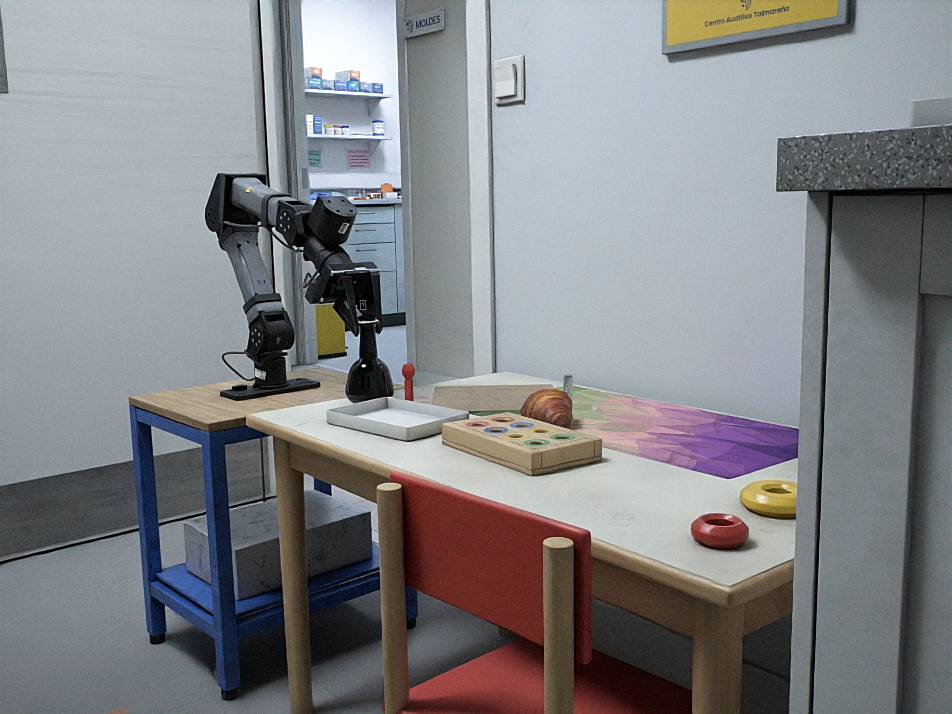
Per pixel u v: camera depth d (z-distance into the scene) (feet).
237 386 5.979
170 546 8.080
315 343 17.241
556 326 6.005
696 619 2.936
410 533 3.443
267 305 5.973
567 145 5.747
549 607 2.828
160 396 6.028
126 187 8.084
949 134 1.987
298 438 4.665
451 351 13.642
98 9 7.781
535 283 6.112
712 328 5.066
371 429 4.611
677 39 4.974
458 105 12.879
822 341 2.417
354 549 6.274
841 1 4.256
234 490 9.056
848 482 2.404
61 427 7.941
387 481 4.330
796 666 2.589
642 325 5.447
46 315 7.767
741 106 4.770
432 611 6.690
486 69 6.184
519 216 6.157
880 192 2.320
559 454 3.922
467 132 12.796
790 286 4.671
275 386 6.016
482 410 5.064
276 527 6.047
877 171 2.117
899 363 2.264
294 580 5.175
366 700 5.508
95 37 7.788
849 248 2.330
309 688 5.316
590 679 3.705
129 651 6.177
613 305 5.604
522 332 6.265
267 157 9.041
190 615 5.753
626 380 5.592
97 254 7.984
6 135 7.429
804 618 2.552
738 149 4.813
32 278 7.666
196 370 8.677
